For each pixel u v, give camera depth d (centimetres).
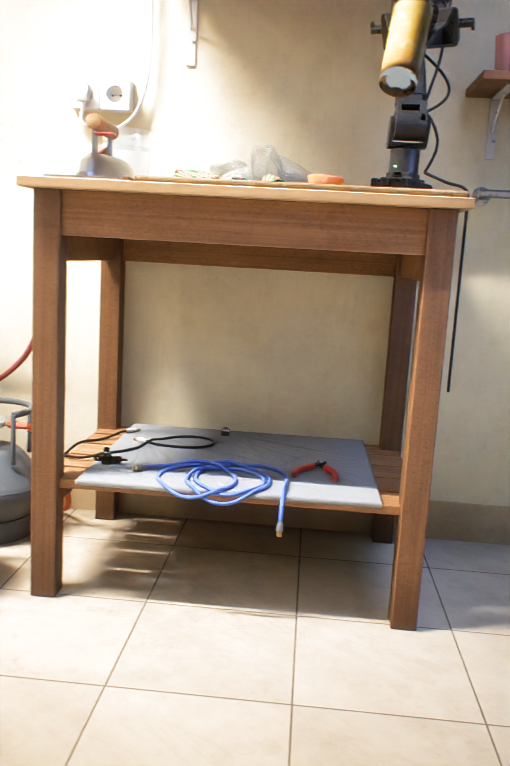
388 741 110.7
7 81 184.5
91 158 144.7
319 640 138.9
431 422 137.3
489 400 187.5
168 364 192.9
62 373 144.8
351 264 179.9
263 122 181.0
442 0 129.1
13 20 182.0
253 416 193.2
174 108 182.2
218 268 187.7
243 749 107.1
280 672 127.5
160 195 135.7
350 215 133.5
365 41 176.1
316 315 187.6
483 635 144.4
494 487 191.0
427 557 181.3
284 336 189.1
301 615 148.2
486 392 187.2
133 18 179.6
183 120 182.5
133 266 189.4
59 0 180.4
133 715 113.4
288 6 176.2
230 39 178.5
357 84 177.8
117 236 137.6
